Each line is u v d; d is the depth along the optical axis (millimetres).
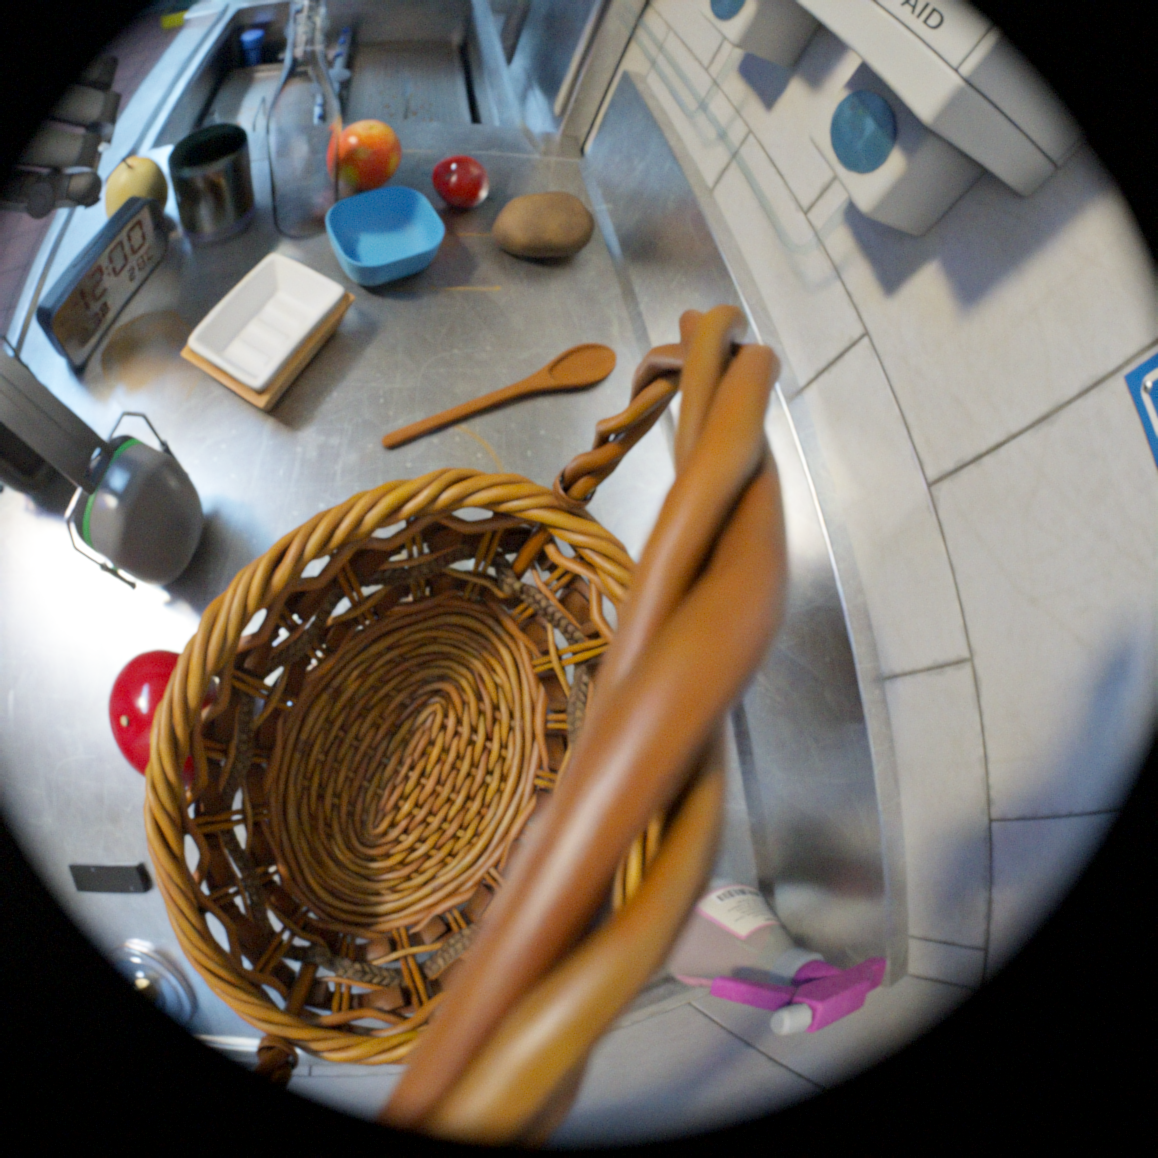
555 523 302
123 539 265
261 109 719
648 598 62
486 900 301
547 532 324
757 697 416
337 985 225
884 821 282
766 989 206
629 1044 270
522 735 382
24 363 279
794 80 313
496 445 465
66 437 209
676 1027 282
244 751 276
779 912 370
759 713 414
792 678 376
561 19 588
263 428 413
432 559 345
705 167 442
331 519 265
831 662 337
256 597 243
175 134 565
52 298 308
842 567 336
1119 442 158
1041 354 196
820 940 316
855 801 306
